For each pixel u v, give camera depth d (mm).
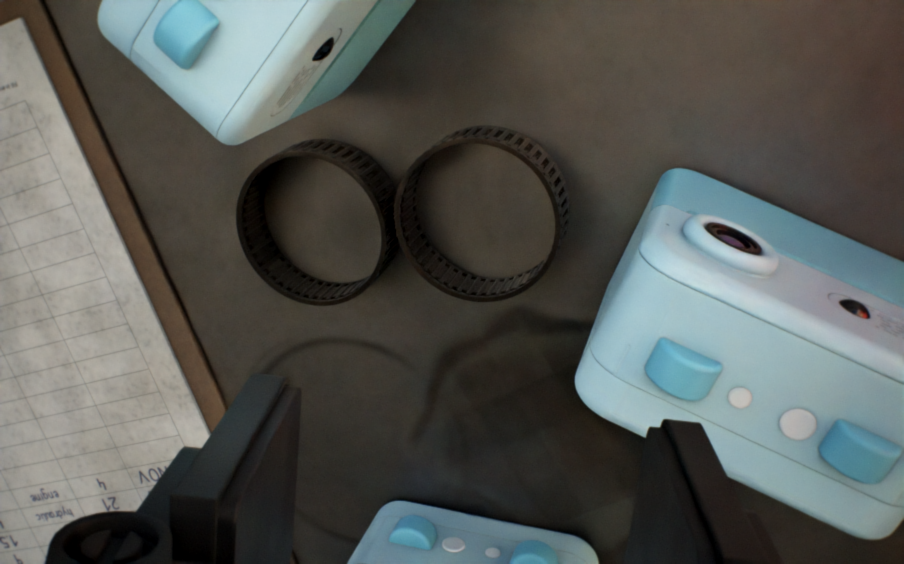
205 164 379
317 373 401
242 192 355
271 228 381
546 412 376
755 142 318
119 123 383
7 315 430
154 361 416
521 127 338
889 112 303
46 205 402
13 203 406
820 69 304
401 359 387
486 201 352
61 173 394
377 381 394
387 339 385
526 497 394
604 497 383
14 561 489
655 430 137
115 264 403
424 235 362
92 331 420
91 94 381
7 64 382
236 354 409
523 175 344
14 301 426
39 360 435
